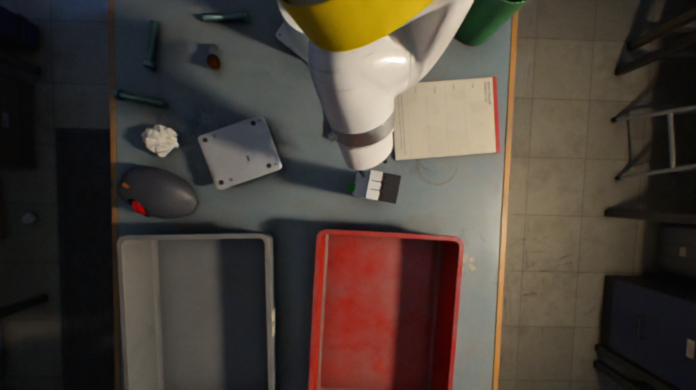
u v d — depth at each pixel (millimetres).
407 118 412
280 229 422
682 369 930
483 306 435
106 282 1175
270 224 421
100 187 1153
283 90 411
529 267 1215
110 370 1194
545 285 1220
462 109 413
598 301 1230
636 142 1196
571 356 1240
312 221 422
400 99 410
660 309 998
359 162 274
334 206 421
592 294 1227
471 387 441
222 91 409
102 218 1161
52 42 1123
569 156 1193
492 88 412
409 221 425
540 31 1163
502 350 1232
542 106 1179
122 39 402
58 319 1182
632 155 1199
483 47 414
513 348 1232
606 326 1212
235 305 424
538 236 1208
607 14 1165
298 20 115
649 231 1218
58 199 1153
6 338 1181
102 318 1182
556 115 1182
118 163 411
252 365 429
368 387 435
